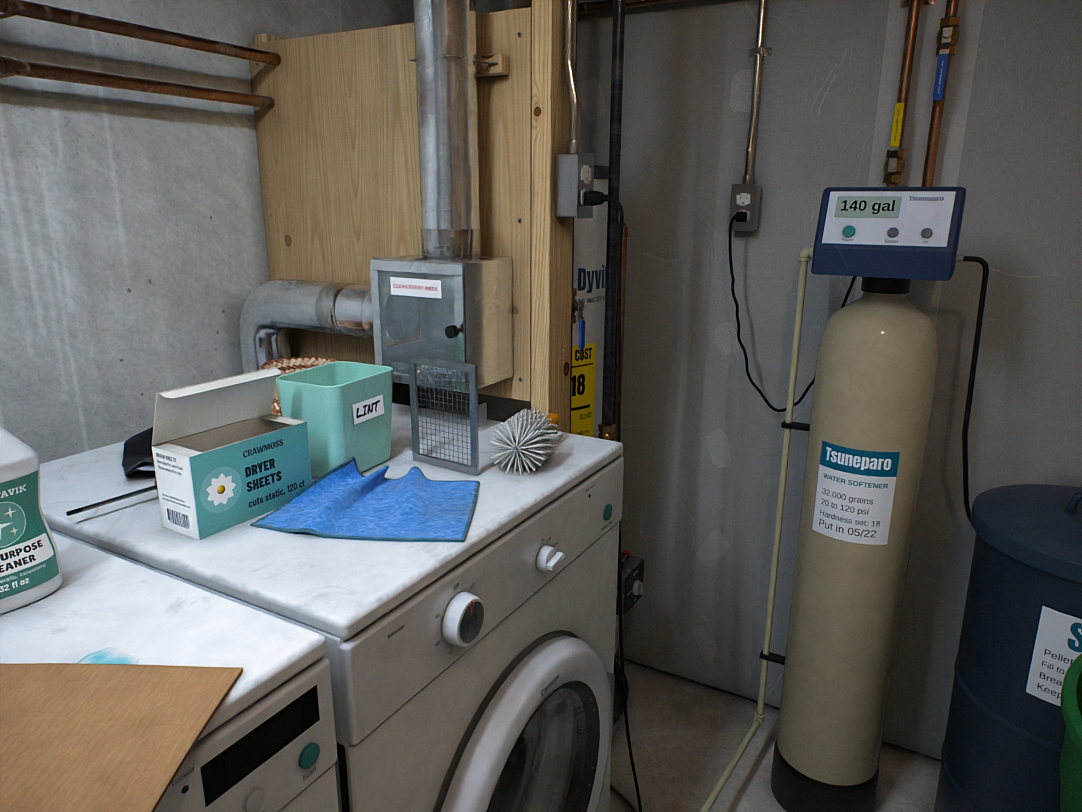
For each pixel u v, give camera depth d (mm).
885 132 1693
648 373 2115
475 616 927
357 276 1571
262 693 676
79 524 983
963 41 1585
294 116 1553
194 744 590
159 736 592
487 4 2095
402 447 1292
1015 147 1584
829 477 1571
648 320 2078
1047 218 1585
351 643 772
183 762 574
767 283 1898
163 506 964
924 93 1640
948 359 1738
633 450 2196
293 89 1538
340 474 1120
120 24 1255
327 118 1512
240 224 1619
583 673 1208
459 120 1245
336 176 1536
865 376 1480
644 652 2342
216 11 1503
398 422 1435
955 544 1823
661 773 1927
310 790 755
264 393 1064
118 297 1412
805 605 1677
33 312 1289
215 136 1539
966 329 1706
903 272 1373
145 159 1420
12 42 1208
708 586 2179
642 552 2261
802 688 1717
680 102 1899
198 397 970
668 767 1947
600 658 1387
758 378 1965
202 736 627
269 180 1630
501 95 1312
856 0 1663
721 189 1899
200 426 996
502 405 1714
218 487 950
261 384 1050
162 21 1412
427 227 1300
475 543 951
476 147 1286
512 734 1020
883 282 1489
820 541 1615
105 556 895
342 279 1593
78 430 1383
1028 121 1563
